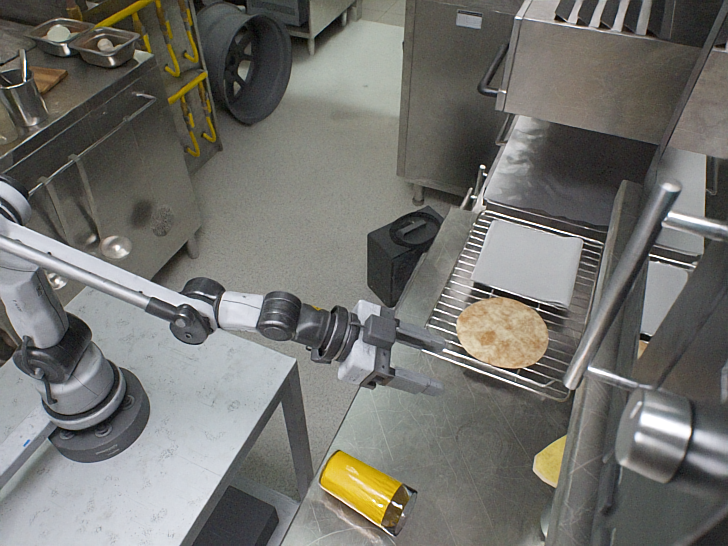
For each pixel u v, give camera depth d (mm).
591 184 1412
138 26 2170
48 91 1682
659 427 258
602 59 1037
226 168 2917
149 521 844
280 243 2531
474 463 887
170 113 2002
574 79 1082
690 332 302
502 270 1116
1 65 1806
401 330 729
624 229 609
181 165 2146
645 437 259
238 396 990
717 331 263
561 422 935
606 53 1027
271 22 3045
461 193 2512
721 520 208
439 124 2319
